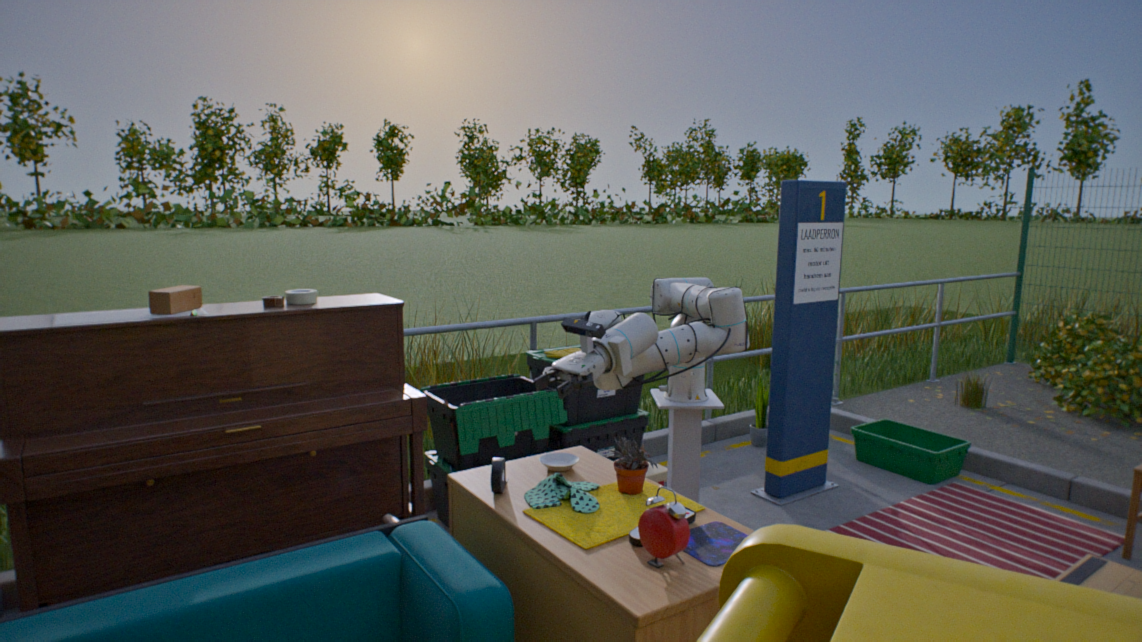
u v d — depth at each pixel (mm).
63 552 2628
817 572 750
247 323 2854
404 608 1600
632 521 1613
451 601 1411
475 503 1765
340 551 1596
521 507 1694
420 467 3122
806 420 4123
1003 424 5574
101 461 2429
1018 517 3886
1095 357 5800
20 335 2457
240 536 2967
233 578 1479
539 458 1949
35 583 2428
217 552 2926
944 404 6128
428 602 1481
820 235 3952
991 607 640
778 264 3946
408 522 1759
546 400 3669
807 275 3940
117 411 2649
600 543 1508
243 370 2871
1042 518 3875
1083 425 5563
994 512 3947
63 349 2530
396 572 1597
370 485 3250
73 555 2647
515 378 4029
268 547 3028
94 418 2612
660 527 1402
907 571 705
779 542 771
